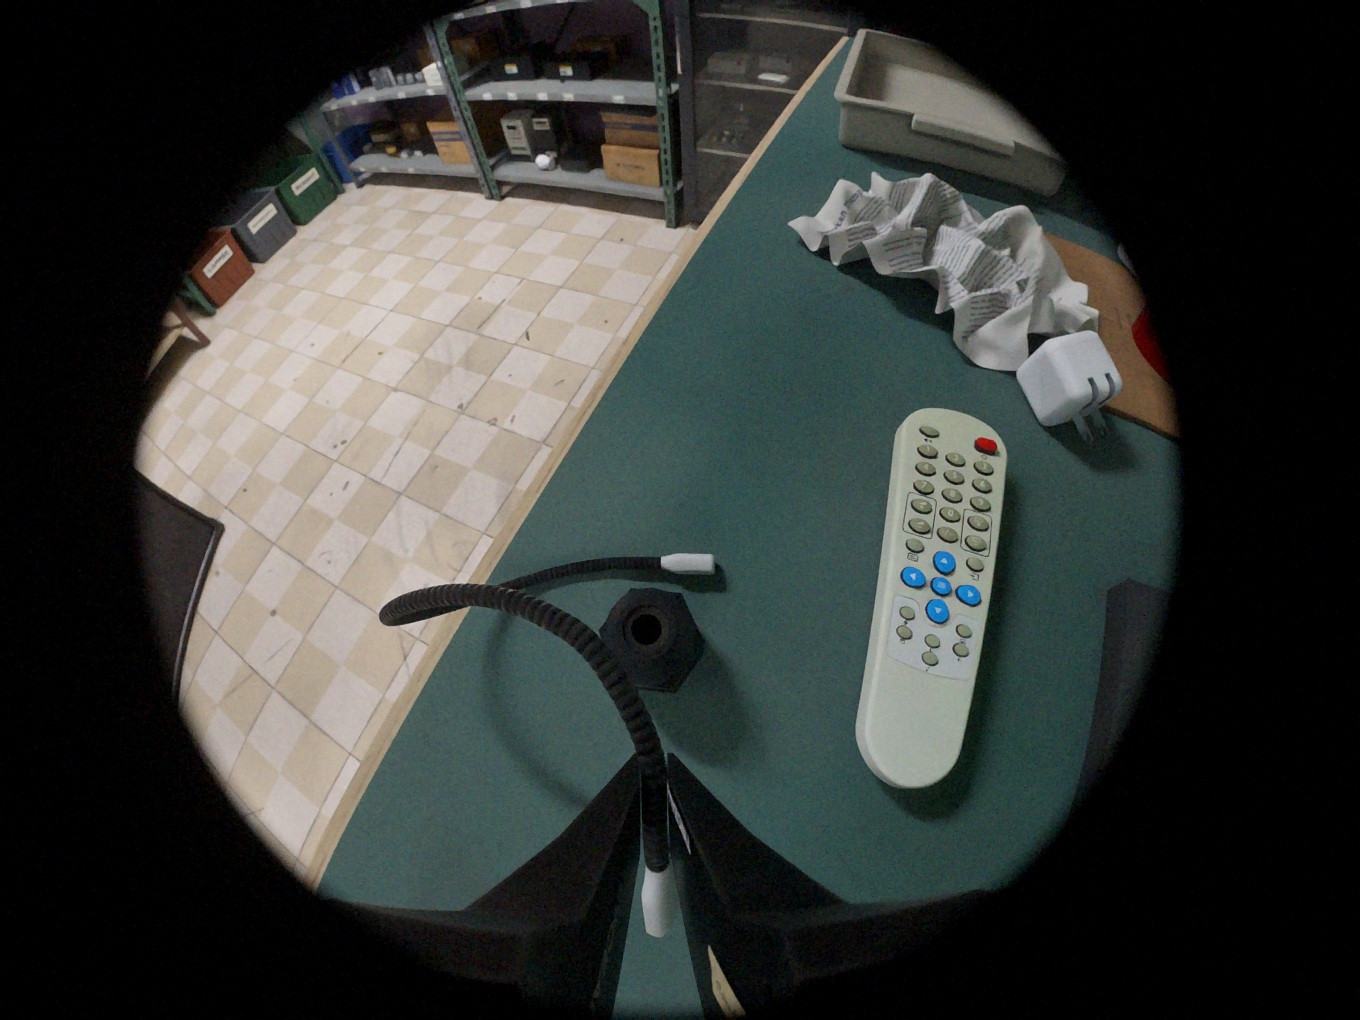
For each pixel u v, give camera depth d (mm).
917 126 333
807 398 264
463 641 216
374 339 1596
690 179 1525
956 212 304
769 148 402
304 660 1071
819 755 182
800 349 282
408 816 181
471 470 1289
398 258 1829
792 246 329
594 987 54
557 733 194
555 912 53
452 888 167
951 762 156
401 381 1480
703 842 70
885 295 299
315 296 1779
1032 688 183
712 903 60
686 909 77
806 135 412
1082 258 303
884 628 182
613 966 66
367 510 1259
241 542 1249
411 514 1240
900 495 208
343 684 1037
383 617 141
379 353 1557
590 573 227
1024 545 213
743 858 65
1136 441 233
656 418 267
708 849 68
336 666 1059
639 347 294
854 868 161
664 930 104
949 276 272
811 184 368
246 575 1196
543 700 201
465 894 166
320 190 2082
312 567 1190
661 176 1625
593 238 1744
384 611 138
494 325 1560
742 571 221
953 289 270
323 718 1002
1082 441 236
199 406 1559
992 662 191
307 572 1184
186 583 1132
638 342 296
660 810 98
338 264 1873
